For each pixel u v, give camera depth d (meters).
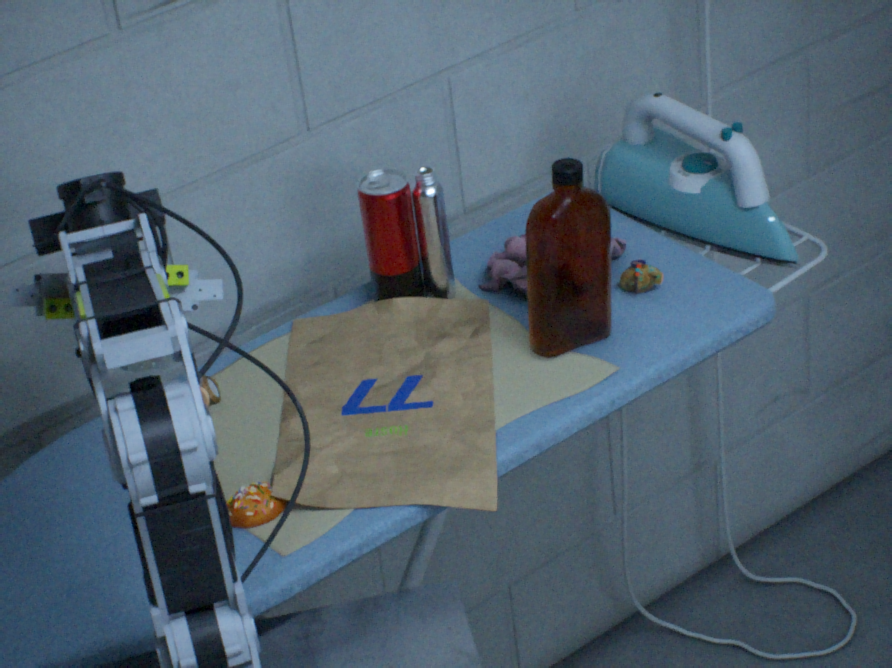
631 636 2.986
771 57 2.706
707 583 3.066
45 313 1.862
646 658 2.944
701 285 2.164
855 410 3.175
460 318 2.156
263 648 1.866
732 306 2.123
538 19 2.410
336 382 2.083
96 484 1.983
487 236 2.299
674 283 2.173
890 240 3.049
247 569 1.715
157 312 1.571
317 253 2.339
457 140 2.407
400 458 1.960
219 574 1.612
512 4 2.374
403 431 1.997
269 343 2.160
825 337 3.046
